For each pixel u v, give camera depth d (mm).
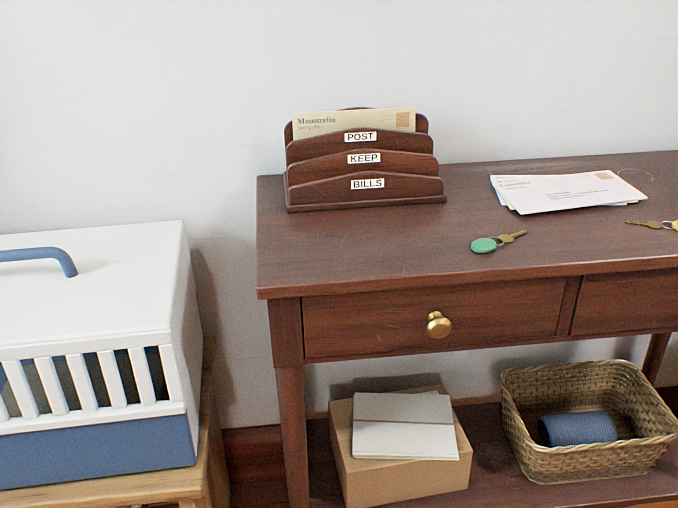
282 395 920
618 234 890
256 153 1085
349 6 975
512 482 1228
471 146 1122
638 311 902
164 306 866
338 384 1388
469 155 1131
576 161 1106
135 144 1053
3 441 884
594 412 1288
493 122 1103
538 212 934
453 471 1179
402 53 1022
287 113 1053
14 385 840
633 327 917
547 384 1353
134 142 1051
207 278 1206
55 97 998
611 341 1411
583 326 906
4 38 945
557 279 855
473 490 1214
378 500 1180
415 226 919
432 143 1014
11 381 836
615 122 1129
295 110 1052
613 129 1136
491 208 962
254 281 1222
